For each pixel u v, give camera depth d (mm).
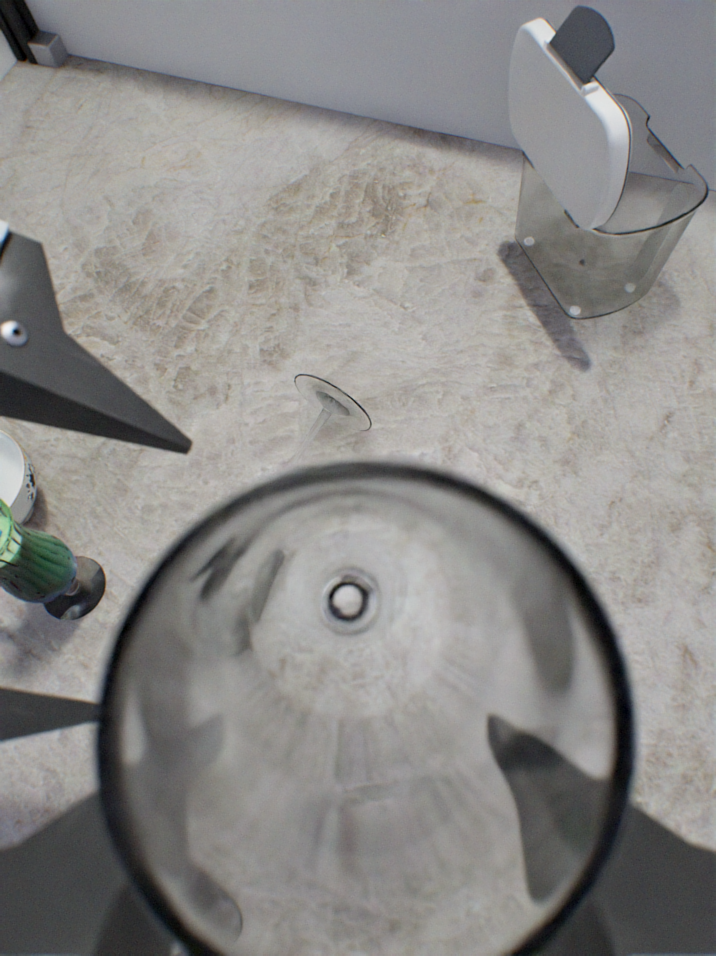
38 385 169
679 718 484
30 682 526
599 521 547
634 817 96
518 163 711
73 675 526
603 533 543
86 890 80
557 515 552
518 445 579
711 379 592
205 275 679
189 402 619
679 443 570
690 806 461
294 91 760
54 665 530
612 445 573
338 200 707
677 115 625
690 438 571
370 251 677
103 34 789
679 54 578
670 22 559
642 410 585
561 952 91
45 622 544
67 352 175
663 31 567
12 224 725
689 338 611
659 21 562
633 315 625
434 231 681
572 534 544
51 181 748
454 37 638
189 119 773
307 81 742
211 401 618
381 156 729
